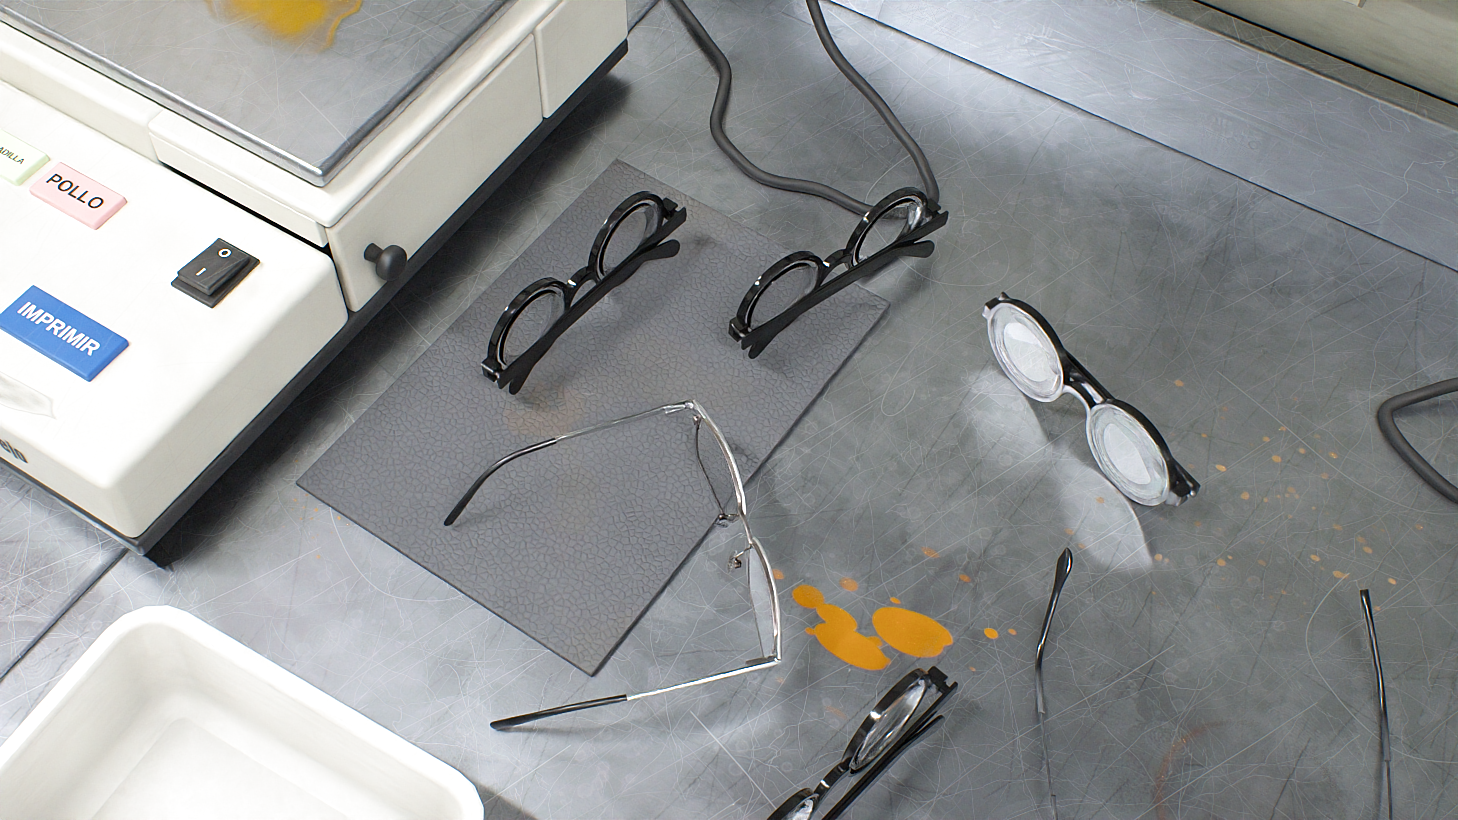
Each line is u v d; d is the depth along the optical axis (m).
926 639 0.771
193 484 0.786
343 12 0.837
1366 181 0.891
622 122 0.957
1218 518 0.811
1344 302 0.889
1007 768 0.736
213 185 0.821
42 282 0.788
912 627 0.774
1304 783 0.734
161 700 0.741
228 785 0.725
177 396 0.752
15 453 0.766
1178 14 0.884
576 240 0.901
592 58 0.935
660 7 1.012
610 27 0.937
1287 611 0.782
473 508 0.803
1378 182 0.887
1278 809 0.727
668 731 0.743
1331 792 0.731
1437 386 0.843
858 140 0.951
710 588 0.785
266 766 0.730
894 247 0.867
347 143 0.787
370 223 0.813
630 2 1.014
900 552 0.797
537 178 0.931
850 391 0.851
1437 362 0.867
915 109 0.966
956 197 0.928
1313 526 0.809
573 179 0.931
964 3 0.958
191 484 0.786
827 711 0.750
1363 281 0.897
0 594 0.778
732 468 0.773
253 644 0.765
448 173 0.856
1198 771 0.736
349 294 0.829
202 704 0.742
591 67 0.939
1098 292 0.890
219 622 0.771
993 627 0.775
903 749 0.708
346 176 0.796
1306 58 0.866
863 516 0.809
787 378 0.850
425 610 0.776
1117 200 0.928
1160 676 0.762
